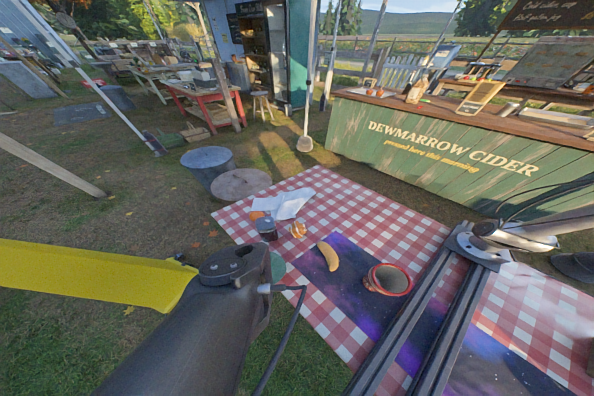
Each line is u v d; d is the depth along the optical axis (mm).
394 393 314
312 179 773
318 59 4913
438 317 397
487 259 458
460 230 534
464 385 321
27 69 4232
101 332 1014
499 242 438
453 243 501
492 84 1333
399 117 1610
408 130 1628
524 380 325
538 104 3916
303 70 3365
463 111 1331
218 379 80
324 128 3152
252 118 3543
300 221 600
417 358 347
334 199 680
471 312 382
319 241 543
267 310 173
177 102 3327
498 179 1399
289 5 2500
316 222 597
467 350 356
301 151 2527
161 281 904
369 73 4241
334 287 444
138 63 4022
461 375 330
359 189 723
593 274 1137
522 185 1322
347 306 413
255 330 152
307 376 870
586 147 995
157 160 2375
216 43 5036
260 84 4426
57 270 542
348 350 356
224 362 88
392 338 349
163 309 982
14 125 3262
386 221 601
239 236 556
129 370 75
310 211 634
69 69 8253
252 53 3890
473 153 1402
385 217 614
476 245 466
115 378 73
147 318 1061
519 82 2199
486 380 325
